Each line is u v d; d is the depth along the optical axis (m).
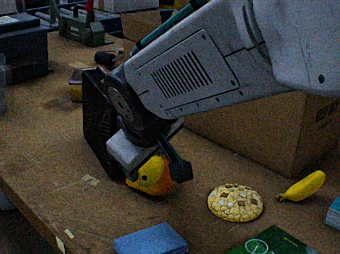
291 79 0.228
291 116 0.841
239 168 0.915
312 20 0.205
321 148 0.953
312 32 0.207
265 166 0.922
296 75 0.224
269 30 0.233
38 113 1.094
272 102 0.865
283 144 0.873
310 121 0.855
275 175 0.897
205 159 0.941
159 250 0.650
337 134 1.006
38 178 0.834
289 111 0.842
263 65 0.259
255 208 0.763
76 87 1.143
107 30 2.149
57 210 0.750
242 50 0.280
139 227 0.727
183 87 0.378
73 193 0.800
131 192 0.816
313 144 0.910
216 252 0.681
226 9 0.267
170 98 0.413
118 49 1.514
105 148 0.845
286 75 0.231
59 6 2.382
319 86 0.208
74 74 1.174
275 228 0.717
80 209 0.758
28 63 1.218
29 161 0.887
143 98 0.470
